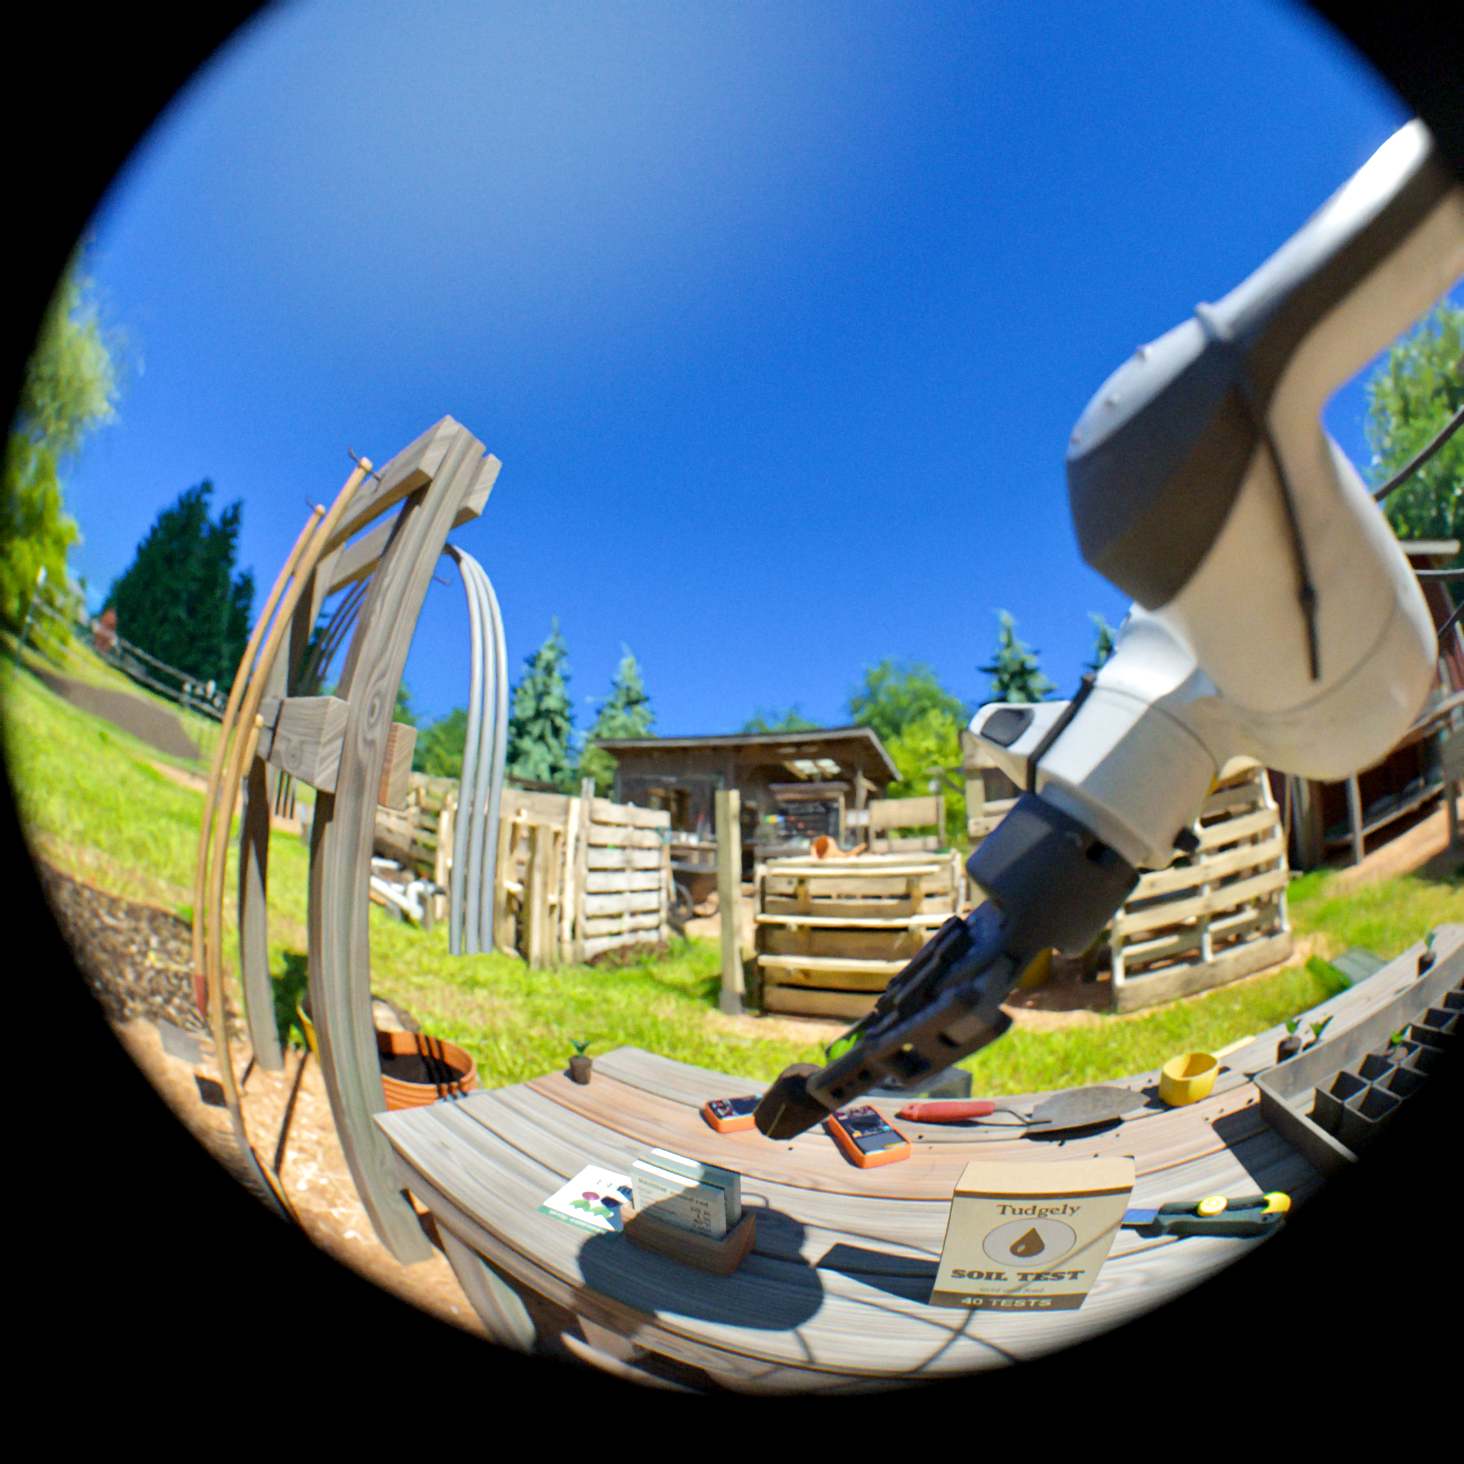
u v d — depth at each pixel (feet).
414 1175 0.437
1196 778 0.467
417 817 11.409
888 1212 0.642
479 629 2.320
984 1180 0.446
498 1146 0.746
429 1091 1.466
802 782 40.419
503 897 8.145
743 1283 0.325
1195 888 5.218
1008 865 0.543
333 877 1.377
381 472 2.694
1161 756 0.487
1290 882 6.150
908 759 65.727
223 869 1.038
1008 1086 3.280
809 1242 0.518
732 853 7.608
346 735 1.690
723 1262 0.383
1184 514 0.313
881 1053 0.421
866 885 7.290
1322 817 6.994
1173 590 0.364
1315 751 0.297
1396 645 0.207
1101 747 0.543
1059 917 0.467
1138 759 0.500
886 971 5.956
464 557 2.866
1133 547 0.369
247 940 1.614
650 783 34.620
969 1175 0.477
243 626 132.300
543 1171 0.692
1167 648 0.563
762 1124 0.490
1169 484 0.310
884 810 28.219
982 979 0.443
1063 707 0.660
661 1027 5.564
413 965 5.219
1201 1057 0.876
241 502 115.521
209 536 99.203
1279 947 3.455
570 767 99.389
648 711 111.223
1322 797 7.235
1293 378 0.216
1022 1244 0.261
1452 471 9.771
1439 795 4.018
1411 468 0.244
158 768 7.436
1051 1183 0.367
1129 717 0.539
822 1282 0.331
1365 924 2.398
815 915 7.319
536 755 97.593
